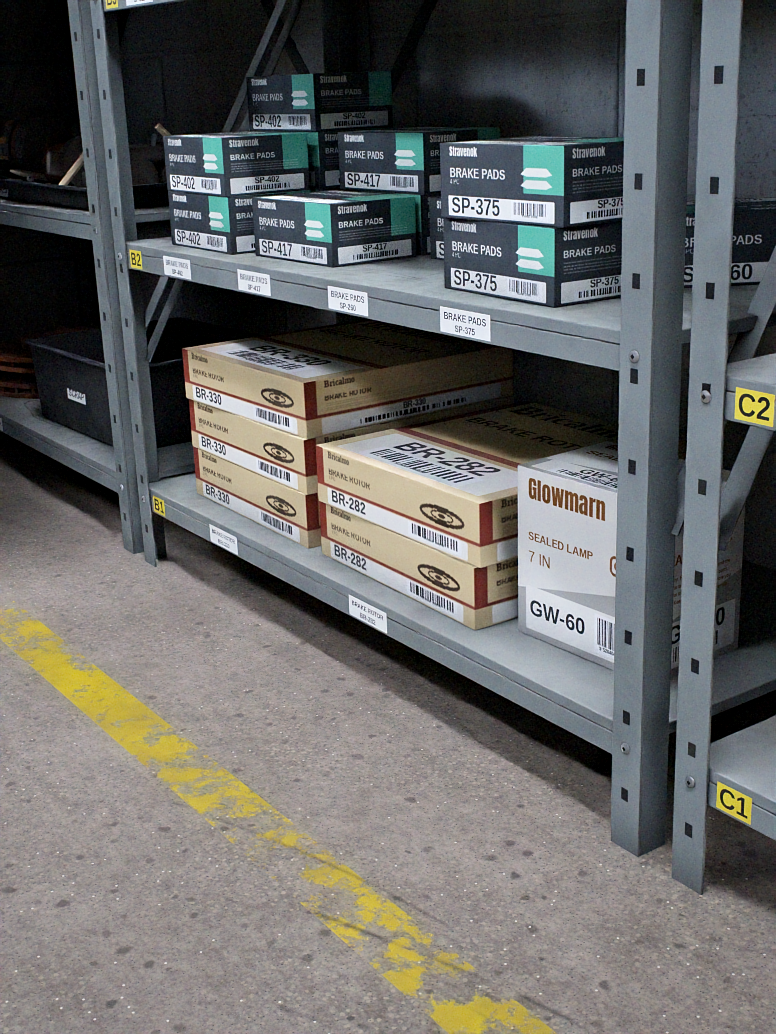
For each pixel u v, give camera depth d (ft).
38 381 7.707
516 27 5.640
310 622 5.731
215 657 5.416
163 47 8.224
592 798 4.257
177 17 8.000
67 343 7.822
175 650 5.498
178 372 6.992
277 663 5.338
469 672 4.465
